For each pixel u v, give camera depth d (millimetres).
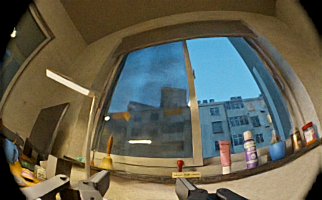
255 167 268
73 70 1123
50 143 336
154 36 997
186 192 81
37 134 412
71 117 644
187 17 1088
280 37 603
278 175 224
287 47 521
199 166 450
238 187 263
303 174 161
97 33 1428
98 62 963
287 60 461
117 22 1322
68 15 1029
